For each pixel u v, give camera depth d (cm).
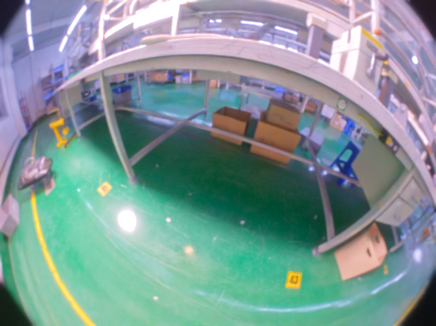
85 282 23.0
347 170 96.3
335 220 72.7
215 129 124.7
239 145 138.3
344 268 36.9
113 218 60.7
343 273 35.6
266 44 14.9
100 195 69.6
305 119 274.2
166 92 296.9
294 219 76.0
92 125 145.4
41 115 176.8
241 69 24.1
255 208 82.1
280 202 87.0
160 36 18.7
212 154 121.2
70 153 92.8
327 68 12.8
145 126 150.2
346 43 15.5
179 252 55.7
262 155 128.4
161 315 26.9
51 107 189.6
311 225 71.6
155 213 70.7
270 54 15.7
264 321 26.8
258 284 44.7
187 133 145.5
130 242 53.2
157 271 45.3
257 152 128.6
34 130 120.3
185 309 32.3
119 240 51.9
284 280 44.9
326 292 31.1
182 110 200.5
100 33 71.0
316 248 56.6
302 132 155.0
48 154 80.3
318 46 20.1
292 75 20.6
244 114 150.3
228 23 77.6
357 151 84.8
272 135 112.6
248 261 55.1
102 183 77.6
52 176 62.4
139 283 37.5
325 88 18.8
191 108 211.0
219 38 16.7
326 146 176.0
